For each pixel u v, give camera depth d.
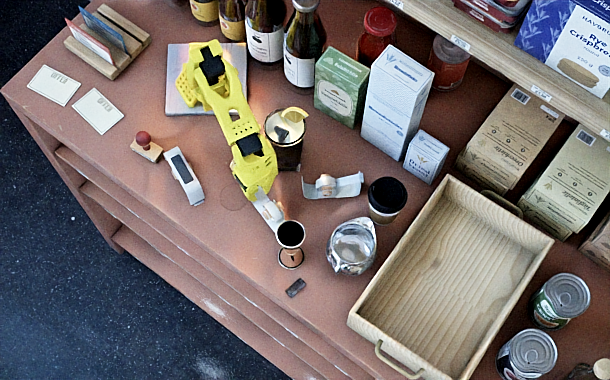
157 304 2.342
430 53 1.476
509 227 1.384
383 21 1.334
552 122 1.381
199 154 1.474
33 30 2.673
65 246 2.402
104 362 2.278
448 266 1.396
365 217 1.352
